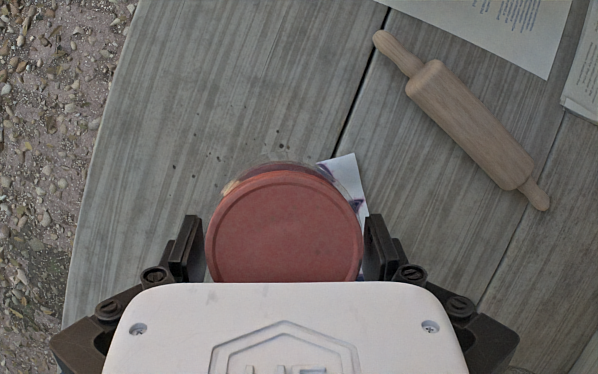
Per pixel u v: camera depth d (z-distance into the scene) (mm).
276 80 365
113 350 105
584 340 443
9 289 1350
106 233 392
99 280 403
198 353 103
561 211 401
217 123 372
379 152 381
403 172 386
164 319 115
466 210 397
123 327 113
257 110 370
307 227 177
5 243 1312
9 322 1372
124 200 385
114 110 366
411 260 406
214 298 124
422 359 102
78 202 1273
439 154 383
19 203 1276
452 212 397
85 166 1249
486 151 344
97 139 372
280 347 107
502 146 341
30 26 1151
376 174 386
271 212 176
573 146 385
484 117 336
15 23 1150
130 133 371
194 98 366
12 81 1187
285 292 127
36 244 1297
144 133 372
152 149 375
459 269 411
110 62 1183
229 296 125
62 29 1152
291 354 105
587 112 371
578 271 419
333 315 117
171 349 104
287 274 178
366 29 357
